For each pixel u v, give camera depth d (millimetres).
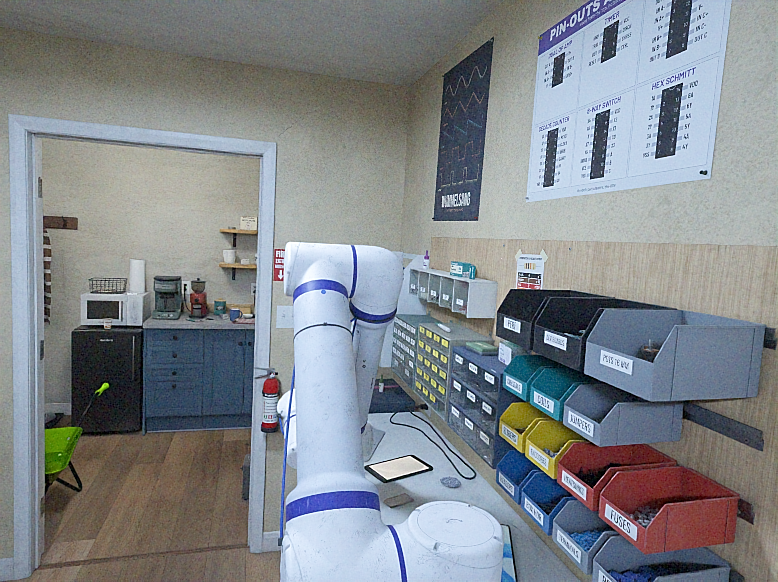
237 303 4694
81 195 4278
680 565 897
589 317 1048
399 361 2092
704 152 898
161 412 4080
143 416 4049
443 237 2065
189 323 4034
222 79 2386
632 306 1021
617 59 1122
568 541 935
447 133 2087
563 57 1317
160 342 4020
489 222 1696
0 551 2370
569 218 1271
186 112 2363
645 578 856
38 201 2350
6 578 2377
